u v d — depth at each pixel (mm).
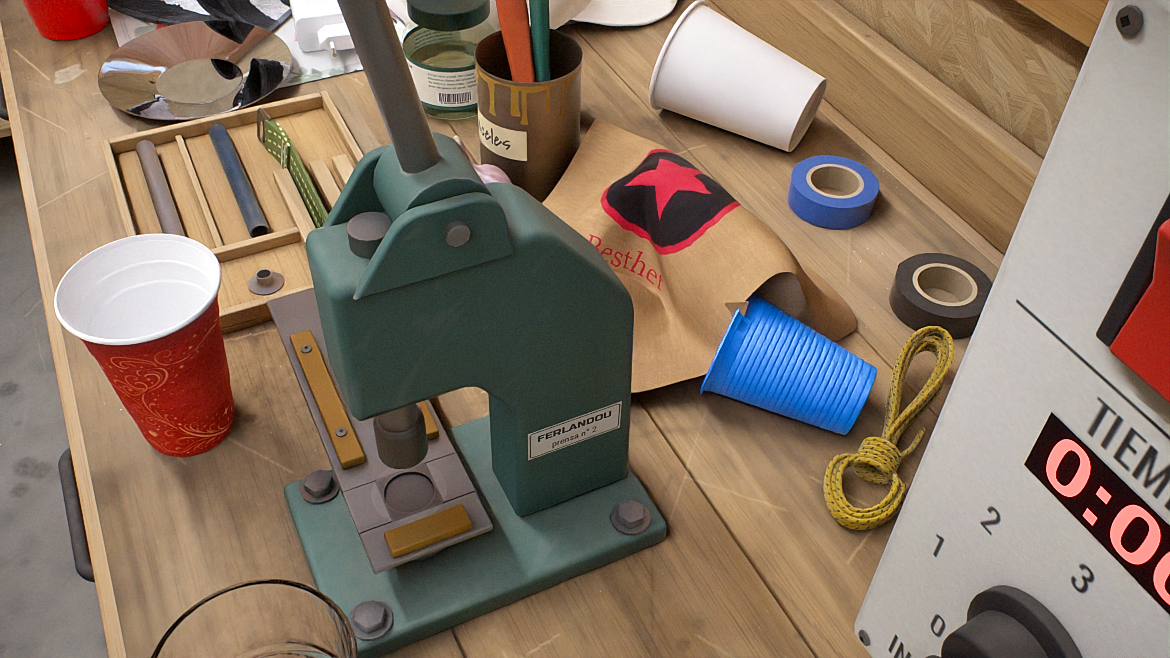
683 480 587
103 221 733
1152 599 248
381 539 502
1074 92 227
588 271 444
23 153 786
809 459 599
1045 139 691
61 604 1518
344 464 527
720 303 599
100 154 788
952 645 293
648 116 841
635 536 542
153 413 554
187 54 880
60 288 526
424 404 554
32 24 918
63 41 900
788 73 772
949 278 695
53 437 1733
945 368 609
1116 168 221
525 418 490
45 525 1612
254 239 702
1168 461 232
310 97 820
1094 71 219
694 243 629
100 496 569
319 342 593
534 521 546
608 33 933
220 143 771
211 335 542
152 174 742
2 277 2002
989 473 289
